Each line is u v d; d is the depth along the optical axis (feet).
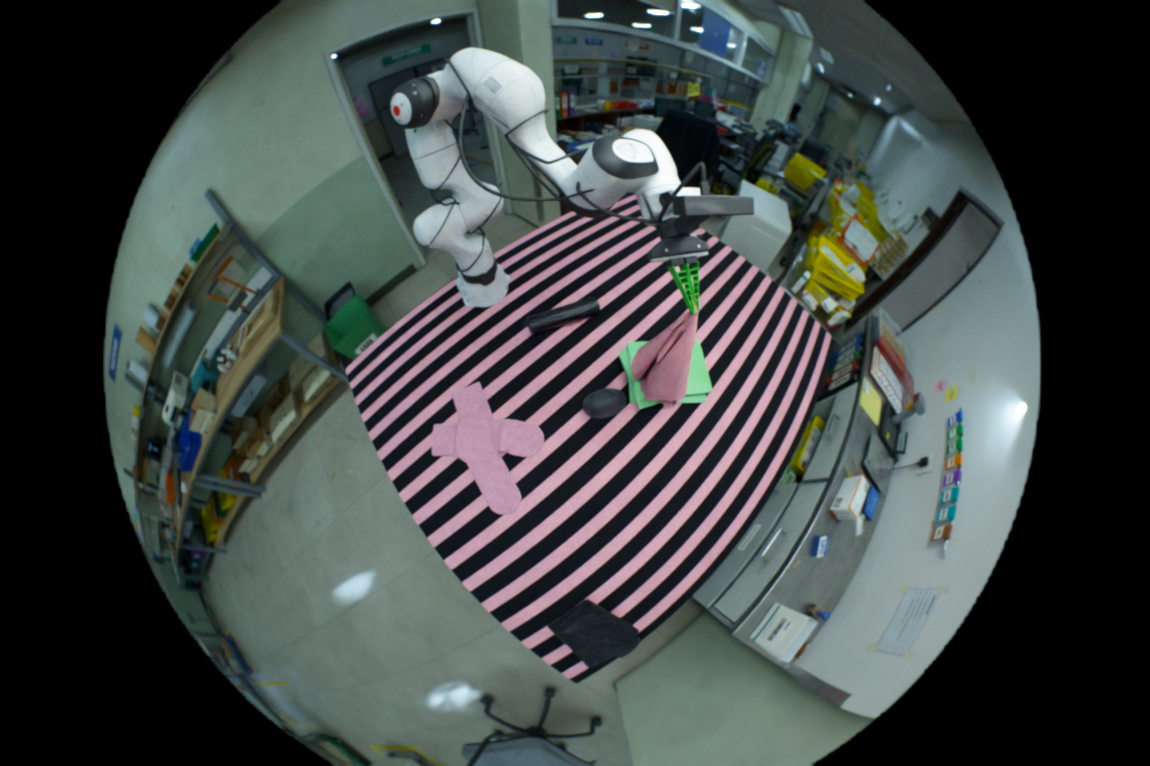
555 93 4.700
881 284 4.092
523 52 2.768
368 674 2.033
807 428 3.334
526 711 2.182
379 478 4.486
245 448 3.528
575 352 2.578
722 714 0.868
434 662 2.669
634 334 2.658
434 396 2.397
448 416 2.313
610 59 5.502
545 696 2.348
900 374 2.067
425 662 2.630
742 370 2.468
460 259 2.227
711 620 2.904
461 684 2.448
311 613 2.538
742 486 1.971
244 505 3.455
